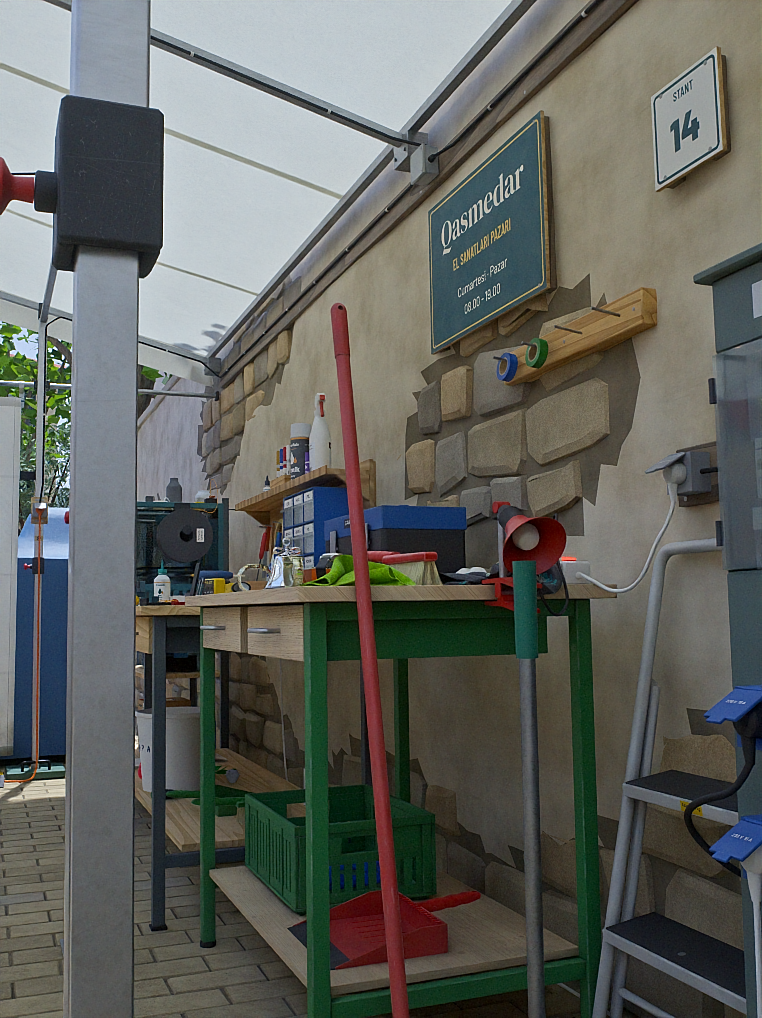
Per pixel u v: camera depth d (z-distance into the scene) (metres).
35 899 2.687
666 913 1.771
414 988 1.596
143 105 0.545
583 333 2.004
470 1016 1.876
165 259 4.107
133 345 0.535
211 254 3.970
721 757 1.647
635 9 1.917
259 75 2.655
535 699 1.234
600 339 1.948
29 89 3.036
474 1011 1.899
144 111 0.538
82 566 0.514
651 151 1.865
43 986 2.055
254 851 2.239
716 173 1.687
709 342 1.695
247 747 4.625
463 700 2.530
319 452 2.906
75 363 0.527
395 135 2.786
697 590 1.708
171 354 5.242
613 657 1.931
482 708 2.435
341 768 3.418
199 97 2.889
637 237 1.901
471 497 2.512
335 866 1.969
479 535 2.503
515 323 2.326
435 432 2.747
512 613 1.722
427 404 2.779
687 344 1.749
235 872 2.269
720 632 1.653
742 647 1.147
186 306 4.630
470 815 2.478
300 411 3.894
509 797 2.295
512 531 1.542
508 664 2.324
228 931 2.401
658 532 1.812
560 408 2.133
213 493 5.388
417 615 1.658
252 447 4.598
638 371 1.902
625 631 1.897
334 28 2.458
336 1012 1.542
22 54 2.860
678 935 1.553
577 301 2.100
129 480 0.527
